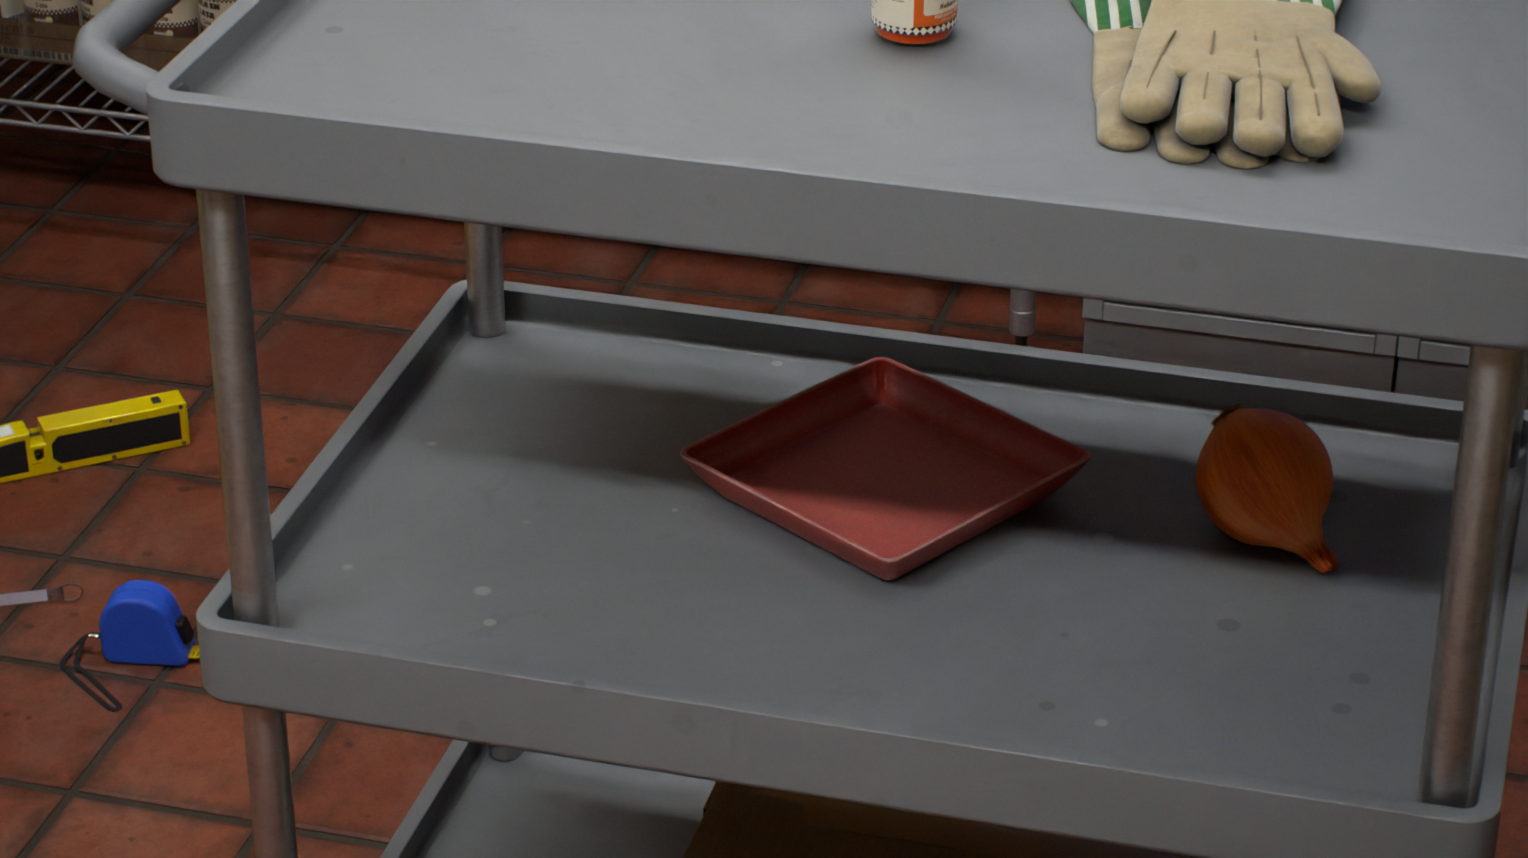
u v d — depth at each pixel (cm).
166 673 276.0
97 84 173.6
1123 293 160.7
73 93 380.0
